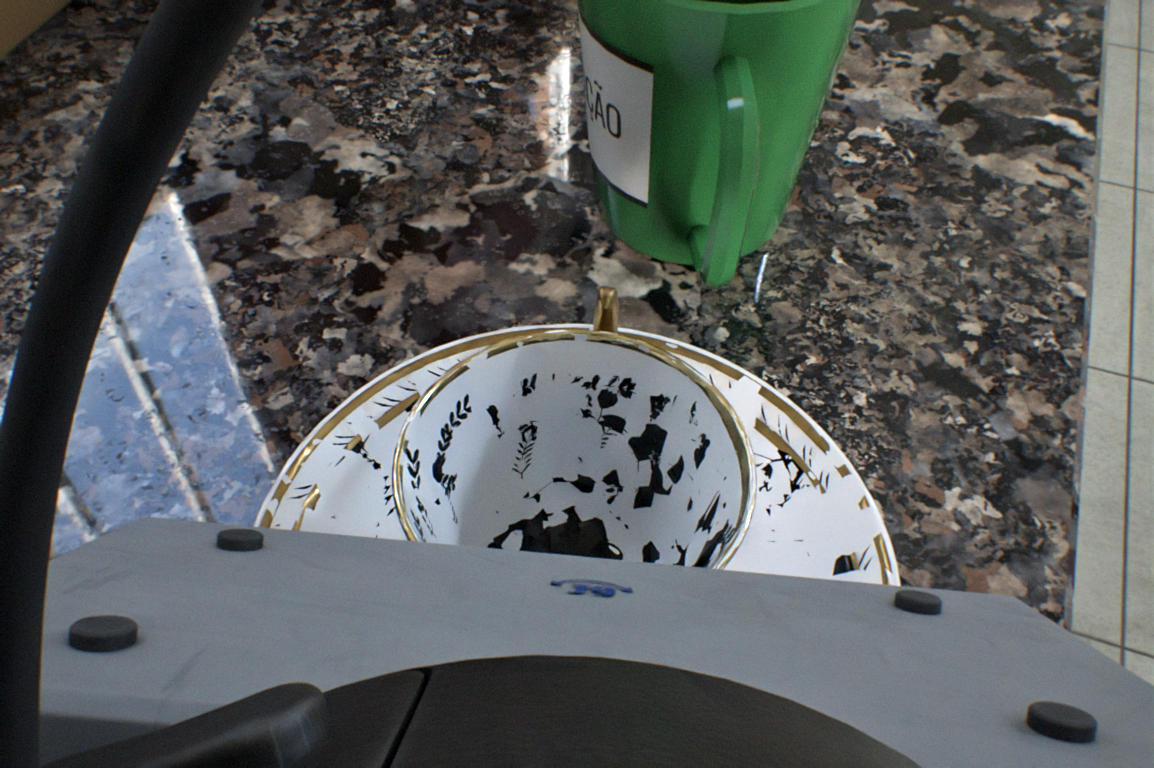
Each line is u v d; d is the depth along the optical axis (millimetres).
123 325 305
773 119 275
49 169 350
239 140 361
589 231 333
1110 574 1284
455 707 52
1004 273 323
